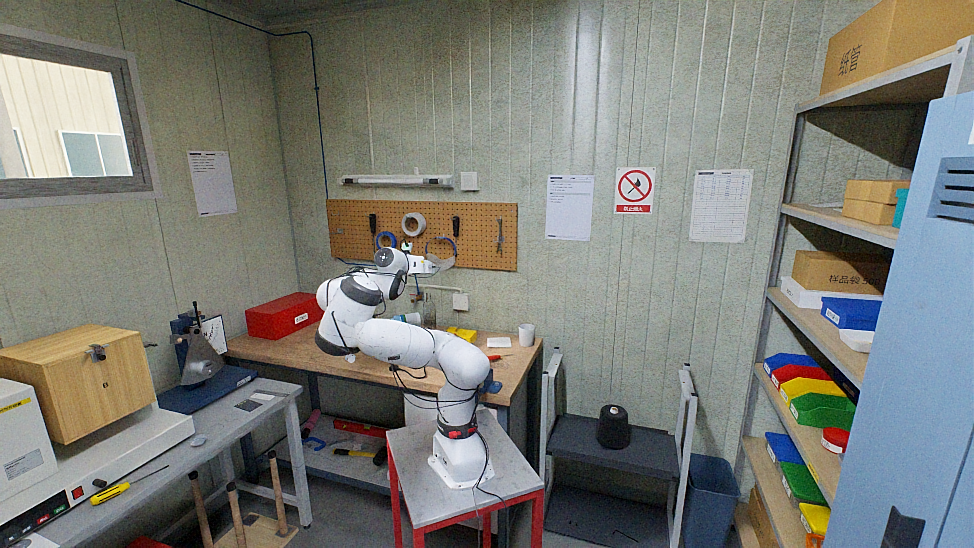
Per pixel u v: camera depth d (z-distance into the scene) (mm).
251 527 2046
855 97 1336
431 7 1949
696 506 1828
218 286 2099
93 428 1302
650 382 2044
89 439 1395
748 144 1680
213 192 2035
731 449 1996
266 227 2346
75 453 1326
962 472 624
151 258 1795
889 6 1071
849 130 1567
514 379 1733
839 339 1224
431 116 2076
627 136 1814
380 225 2293
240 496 2269
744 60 1618
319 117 2271
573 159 1909
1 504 1126
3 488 1132
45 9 1421
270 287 2404
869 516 838
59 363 1210
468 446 1227
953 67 782
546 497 2187
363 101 2174
